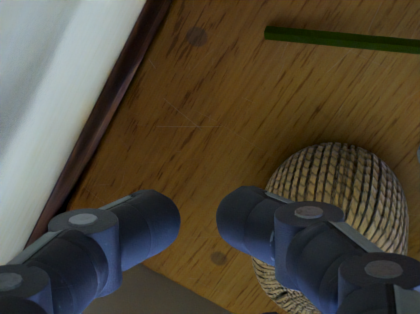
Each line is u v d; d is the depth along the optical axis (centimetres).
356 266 17.7
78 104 36.3
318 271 18.5
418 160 45.7
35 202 41.6
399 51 40.8
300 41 42.6
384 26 42.4
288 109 45.8
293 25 43.4
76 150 49.5
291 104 45.6
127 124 48.3
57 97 28.3
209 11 43.9
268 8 43.2
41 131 29.0
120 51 42.4
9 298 16.7
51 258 18.6
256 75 45.2
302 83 44.9
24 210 38.3
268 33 43.0
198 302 62.7
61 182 51.6
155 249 21.7
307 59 44.1
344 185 41.8
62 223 20.5
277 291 42.7
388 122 44.9
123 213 21.2
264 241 20.8
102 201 51.3
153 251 21.7
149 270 62.8
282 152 47.1
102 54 34.8
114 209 21.3
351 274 17.4
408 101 44.1
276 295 42.9
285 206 21.0
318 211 20.5
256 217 21.2
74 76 29.7
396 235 41.4
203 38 44.8
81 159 58.5
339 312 16.8
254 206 21.5
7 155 24.4
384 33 42.6
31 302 16.9
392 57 43.2
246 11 43.5
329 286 18.0
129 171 49.8
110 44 35.8
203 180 49.1
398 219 42.0
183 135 47.9
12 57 17.7
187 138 47.9
